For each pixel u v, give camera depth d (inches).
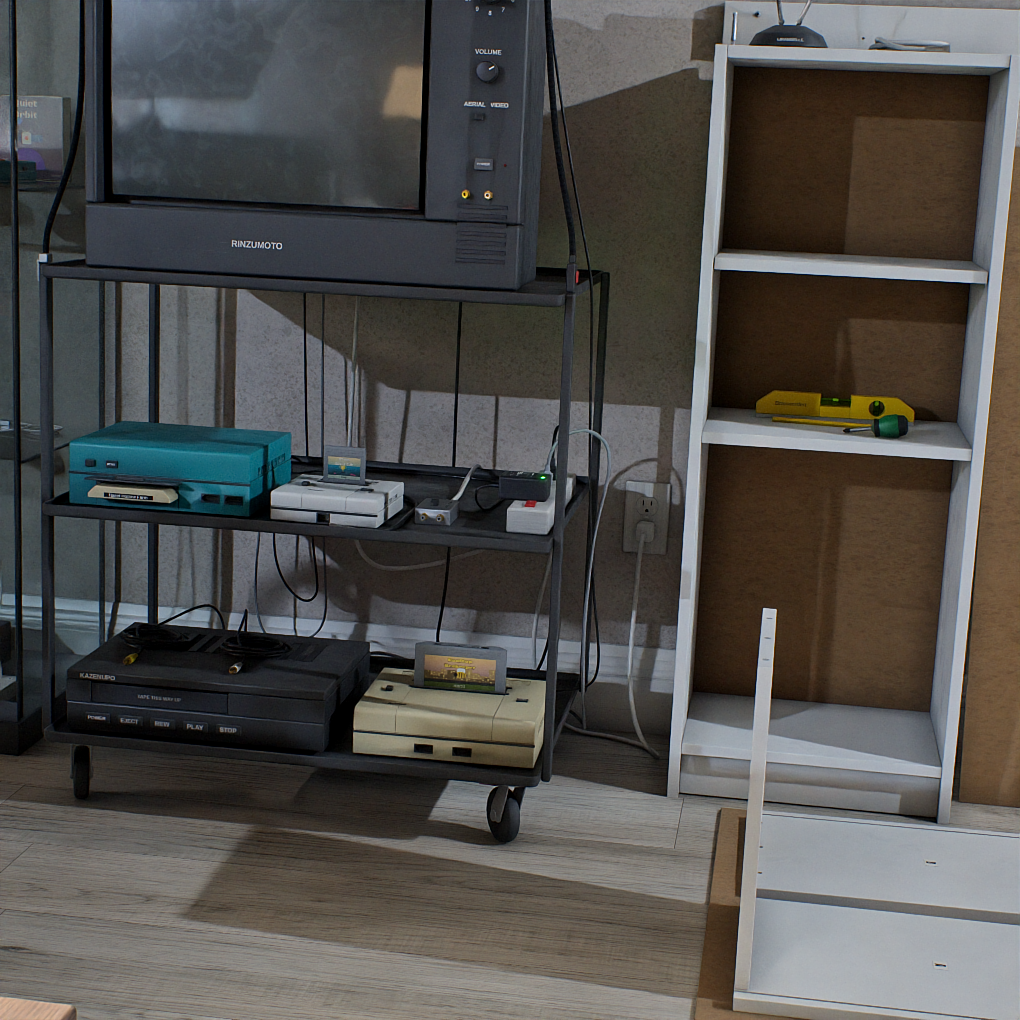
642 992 80.45
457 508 98.00
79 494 96.63
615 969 82.56
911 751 104.43
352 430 115.69
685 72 108.35
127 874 90.58
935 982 80.96
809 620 111.94
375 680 101.21
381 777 105.80
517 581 115.88
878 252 107.15
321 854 94.15
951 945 84.84
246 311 115.29
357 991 79.33
